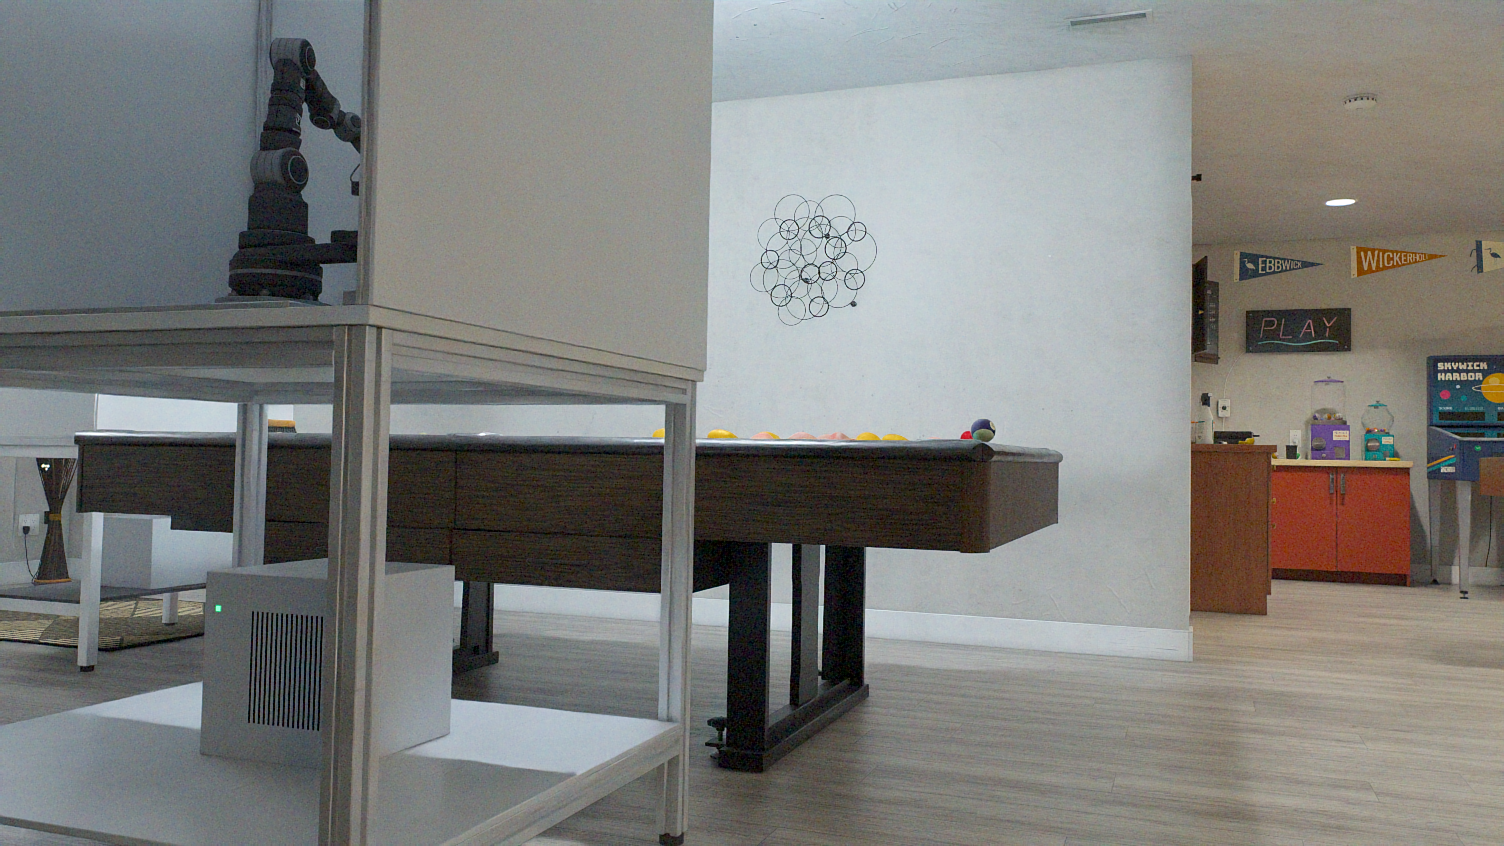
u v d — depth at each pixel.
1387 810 2.555
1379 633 5.302
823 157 5.036
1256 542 5.888
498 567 2.754
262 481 2.639
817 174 5.042
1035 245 4.700
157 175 2.438
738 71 4.805
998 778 2.740
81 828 1.556
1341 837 2.361
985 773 2.781
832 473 2.487
